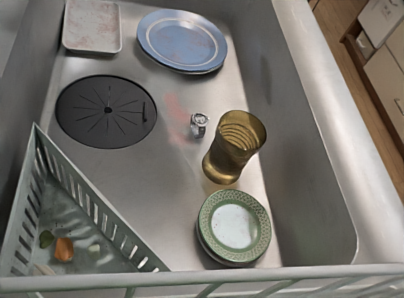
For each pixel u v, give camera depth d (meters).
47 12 0.552
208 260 0.487
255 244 0.491
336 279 0.325
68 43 0.653
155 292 0.276
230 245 0.483
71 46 0.655
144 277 0.146
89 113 0.587
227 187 0.568
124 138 0.576
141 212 0.502
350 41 2.108
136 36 0.695
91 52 0.648
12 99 0.401
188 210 0.524
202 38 0.763
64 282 0.137
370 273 0.177
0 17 0.410
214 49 0.744
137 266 0.437
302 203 0.472
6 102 0.381
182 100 0.657
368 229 0.369
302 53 0.537
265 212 0.518
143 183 0.531
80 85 0.618
